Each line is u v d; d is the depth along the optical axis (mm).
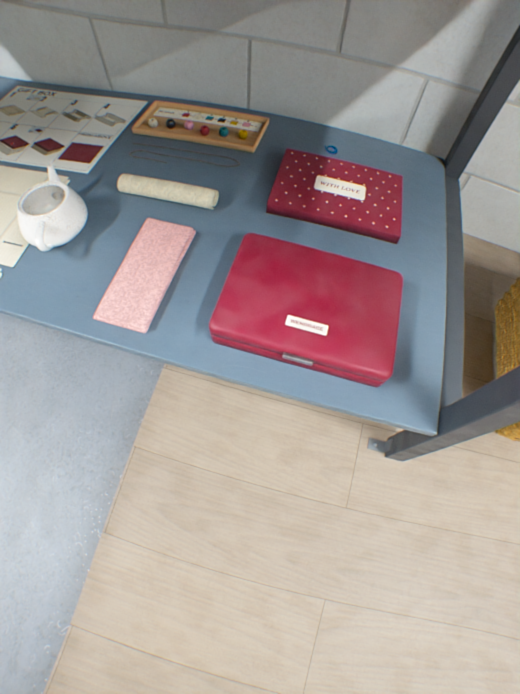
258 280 542
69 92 832
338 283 549
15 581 585
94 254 610
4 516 630
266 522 670
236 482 697
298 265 558
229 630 584
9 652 540
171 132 758
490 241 1011
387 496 701
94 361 779
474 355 846
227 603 604
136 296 559
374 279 557
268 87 786
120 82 847
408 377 551
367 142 791
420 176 754
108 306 549
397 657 576
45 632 557
